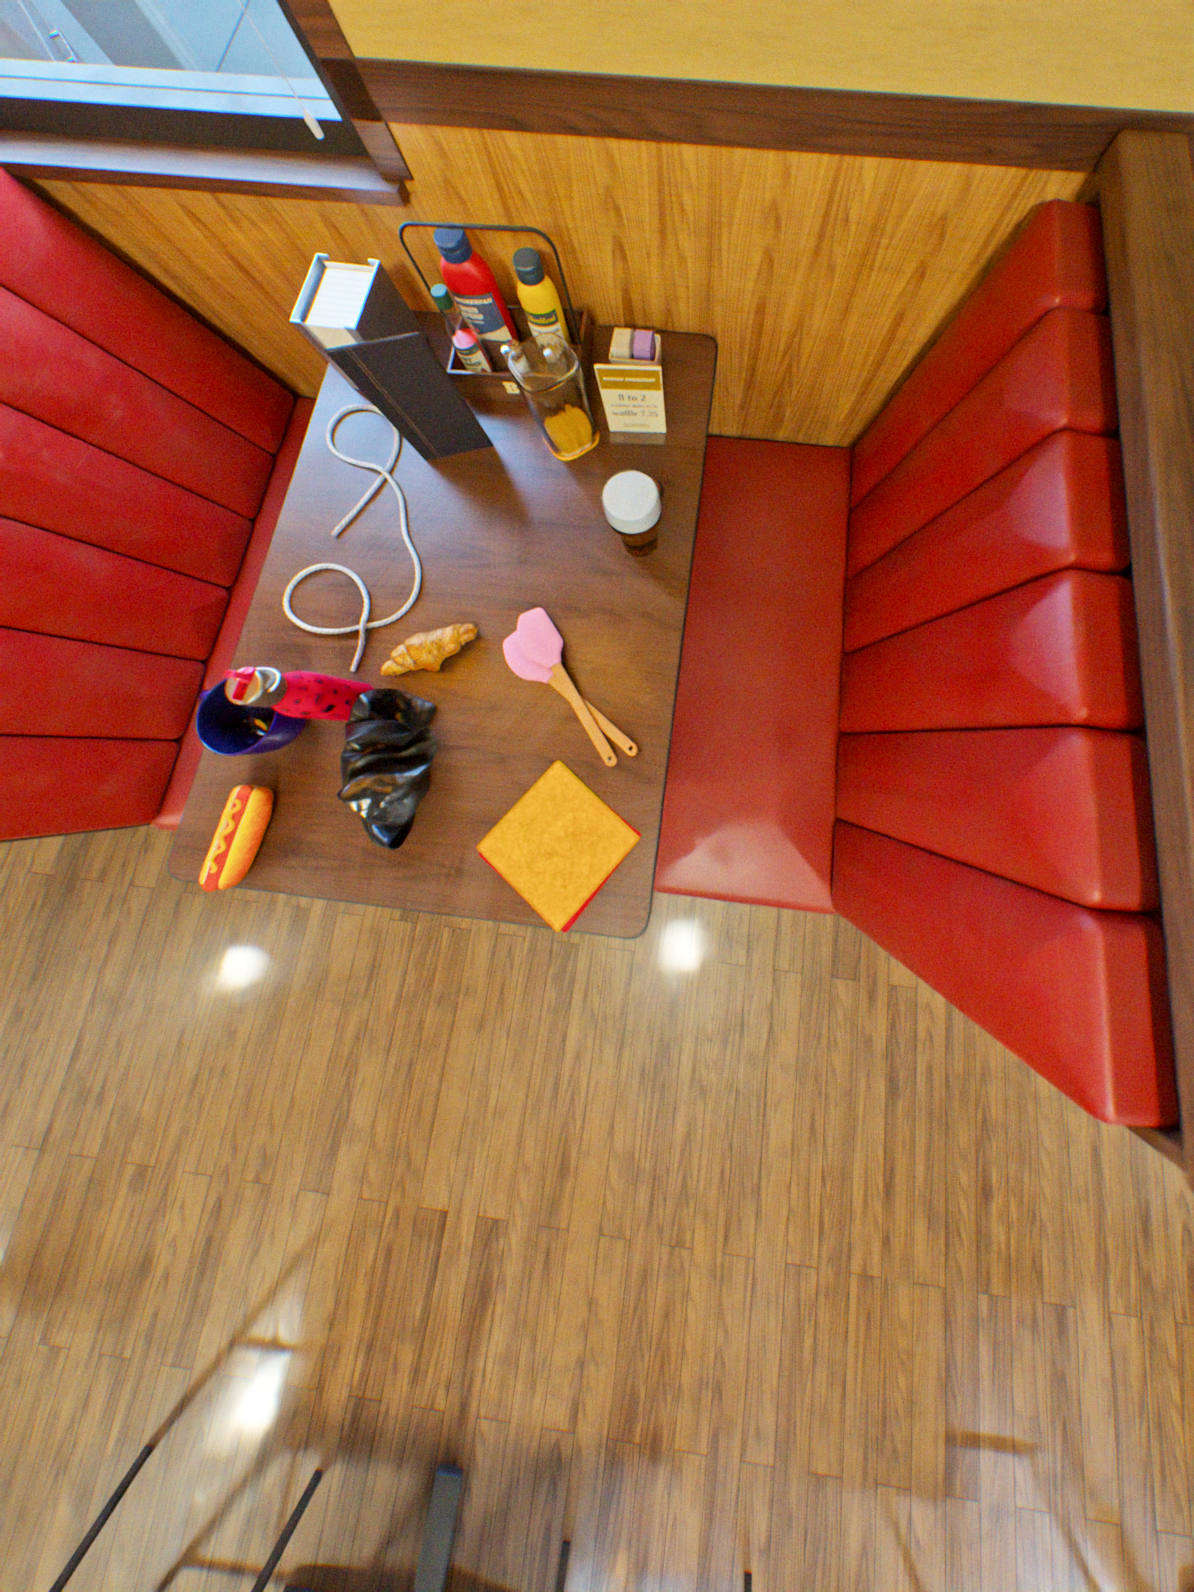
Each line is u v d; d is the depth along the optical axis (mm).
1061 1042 446
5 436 760
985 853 572
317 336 766
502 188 725
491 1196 1234
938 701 691
